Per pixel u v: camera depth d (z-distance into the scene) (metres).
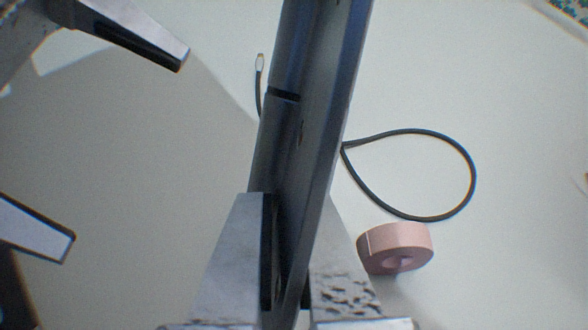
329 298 0.073
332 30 0.071
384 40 0.597
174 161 0.488
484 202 0.443
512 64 0.566
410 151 0.484
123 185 0.472
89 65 0.597
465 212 0.437
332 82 0.065
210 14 0.649
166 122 0.523
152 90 0.557
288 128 0.101
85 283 0.406
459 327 0.370
